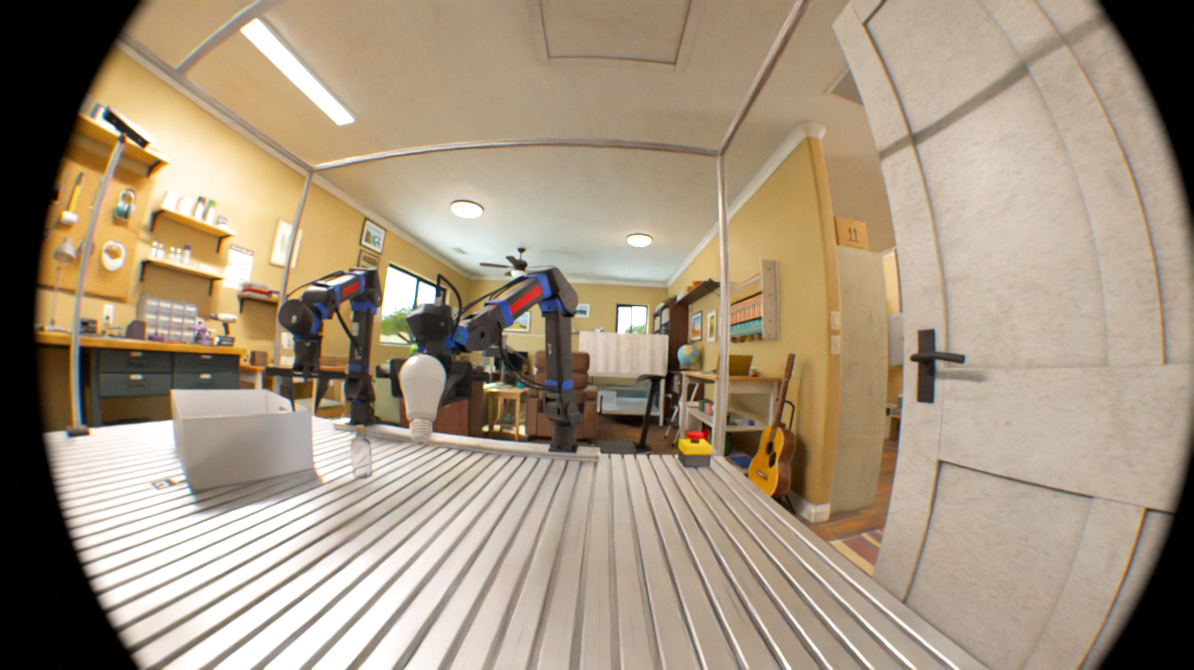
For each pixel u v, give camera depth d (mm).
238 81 929
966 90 323
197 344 1085
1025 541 219
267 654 94
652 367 4685
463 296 6539
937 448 444
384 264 3783
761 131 2006
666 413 4983
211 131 1040
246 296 1636
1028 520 227
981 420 358
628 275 6485
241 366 1550
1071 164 167
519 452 757
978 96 302
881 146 581
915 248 524
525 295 656
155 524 117
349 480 454
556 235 4404
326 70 1201
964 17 251
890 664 138
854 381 1776
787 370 1958
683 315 5144
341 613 177
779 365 2311
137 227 638
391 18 1012
